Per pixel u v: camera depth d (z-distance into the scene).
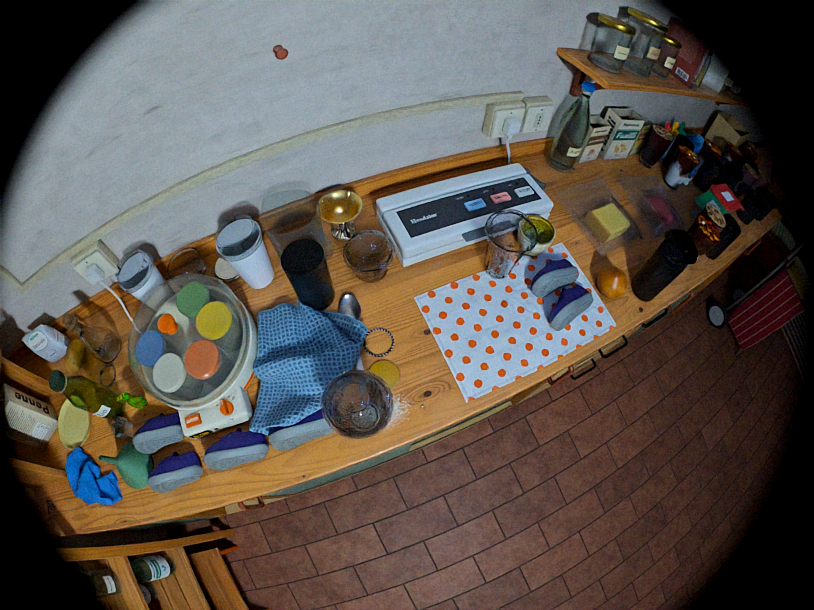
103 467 0.562
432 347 0.688
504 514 1.313
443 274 0.754
